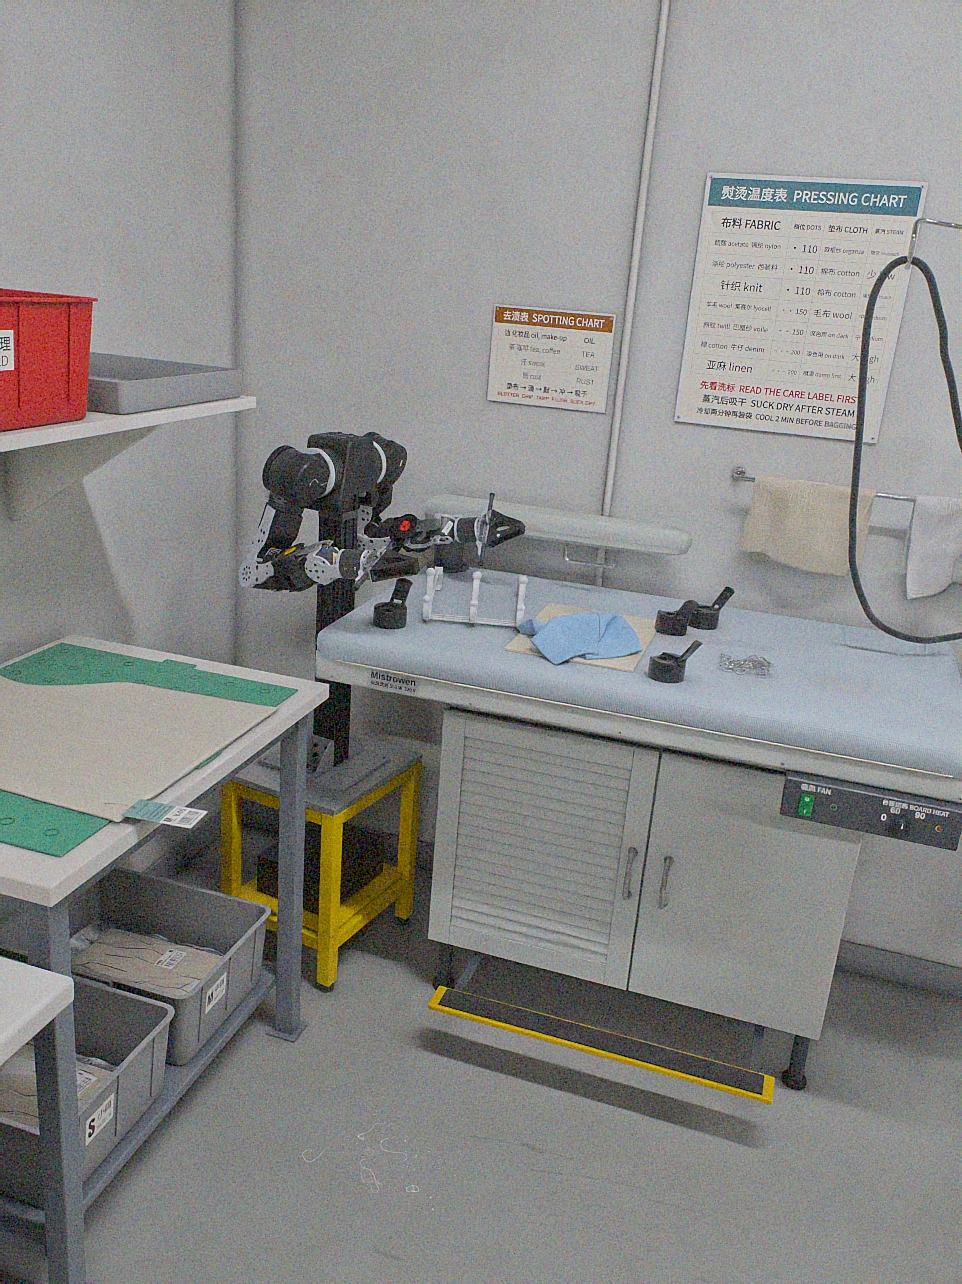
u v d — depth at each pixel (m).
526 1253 1.871
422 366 2.625
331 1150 2.053
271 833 3.157
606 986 2.590
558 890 2.320
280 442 2.802
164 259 2.419
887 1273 1.891
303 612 2.928
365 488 2.321
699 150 2.299
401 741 2.949
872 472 2.376
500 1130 2.132
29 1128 1.651
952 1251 1.946
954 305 2.234
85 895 2.356
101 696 1.968
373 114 2.489
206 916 2.302
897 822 1.827
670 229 2.361
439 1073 2.269
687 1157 2.103
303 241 2.628
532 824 2.288
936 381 2.285
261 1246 1.845
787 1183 2.062
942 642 2.371
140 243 2.330
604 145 2.354
